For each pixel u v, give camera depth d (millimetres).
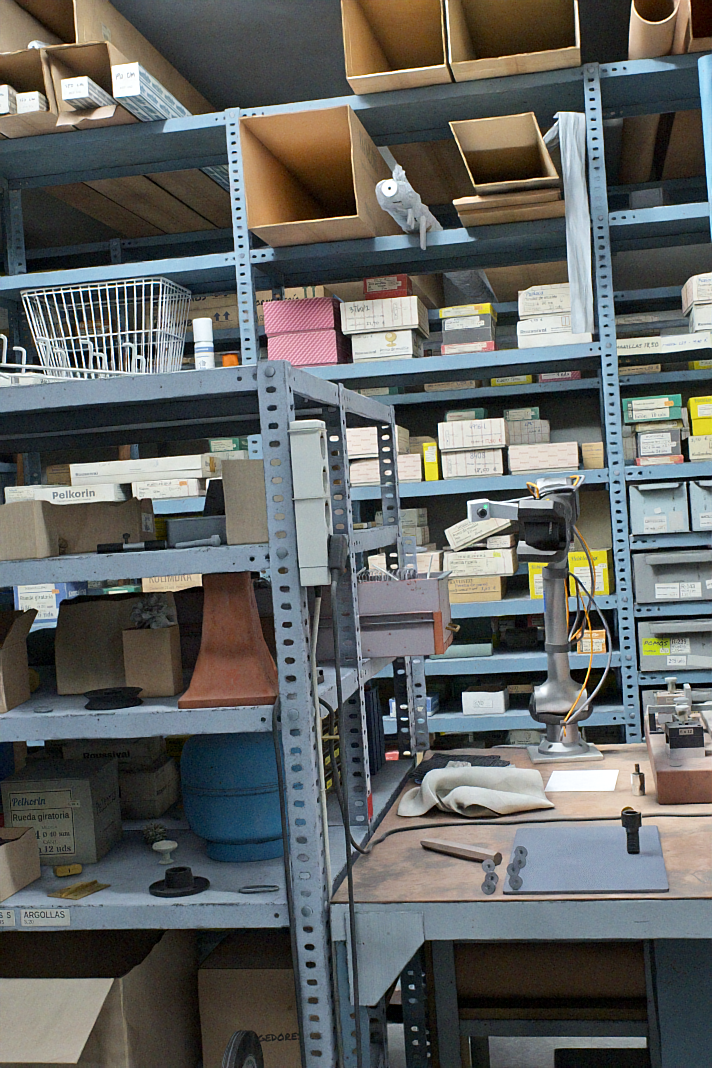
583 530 3573
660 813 2184
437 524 5261
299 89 4940
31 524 1914
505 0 3758
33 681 2184
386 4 3648
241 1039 1946
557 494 2387
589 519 3570
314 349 3526
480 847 2067
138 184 4245
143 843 2242
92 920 1899
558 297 3405
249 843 2075
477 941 2370
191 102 4467
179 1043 2147
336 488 2253
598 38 4605
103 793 2194
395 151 4060
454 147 4060
